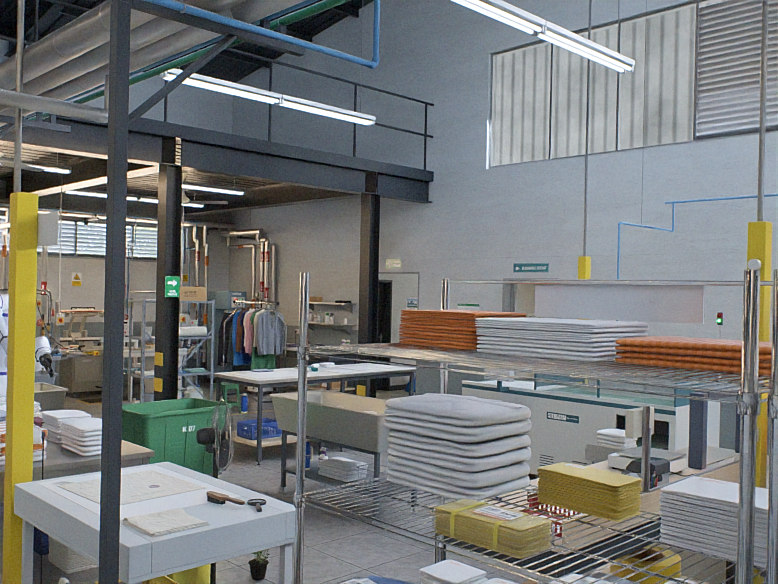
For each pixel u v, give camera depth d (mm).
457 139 11760
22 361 3777
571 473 2014
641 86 9816
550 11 10590
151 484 3739
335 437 6522
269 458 8537
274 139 15142
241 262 15908
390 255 12769
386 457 8722
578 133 10464
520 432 2166
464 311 2194
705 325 8997
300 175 10412
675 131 9486
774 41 8591
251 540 3207
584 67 10412
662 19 9627
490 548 1668
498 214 11181
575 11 10307
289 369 9376
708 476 4039
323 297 13997
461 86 11717
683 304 1946
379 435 6132
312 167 10552
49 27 13187
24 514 3591
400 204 12619
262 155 9979
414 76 12431
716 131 9052
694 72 9189
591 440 7169
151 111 14949
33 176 12231
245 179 12510
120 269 2761
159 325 9020
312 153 10421
